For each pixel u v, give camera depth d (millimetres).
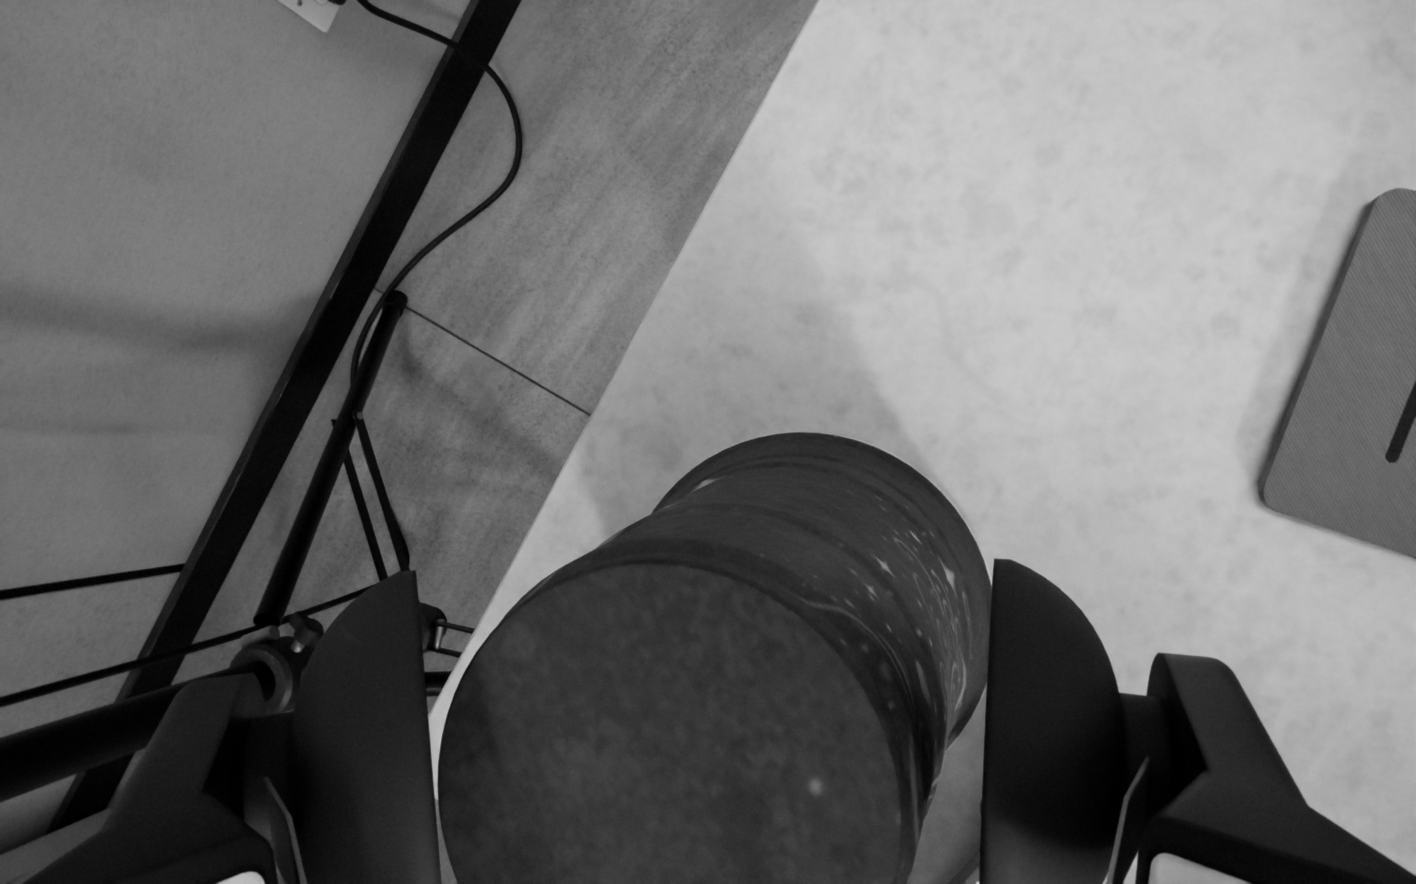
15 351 728
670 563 92
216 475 1010
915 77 196
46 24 627
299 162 884
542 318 1020
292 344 1010
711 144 981
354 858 79
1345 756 175
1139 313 185
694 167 985
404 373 1056
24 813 1023
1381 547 174
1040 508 188
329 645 88
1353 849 61
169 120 741
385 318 997
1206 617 181
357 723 80
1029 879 79
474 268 1039
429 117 997
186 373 896
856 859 87
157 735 79
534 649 94
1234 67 182
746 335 202
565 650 94
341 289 1016
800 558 102
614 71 1008
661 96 995
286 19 789
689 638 91
